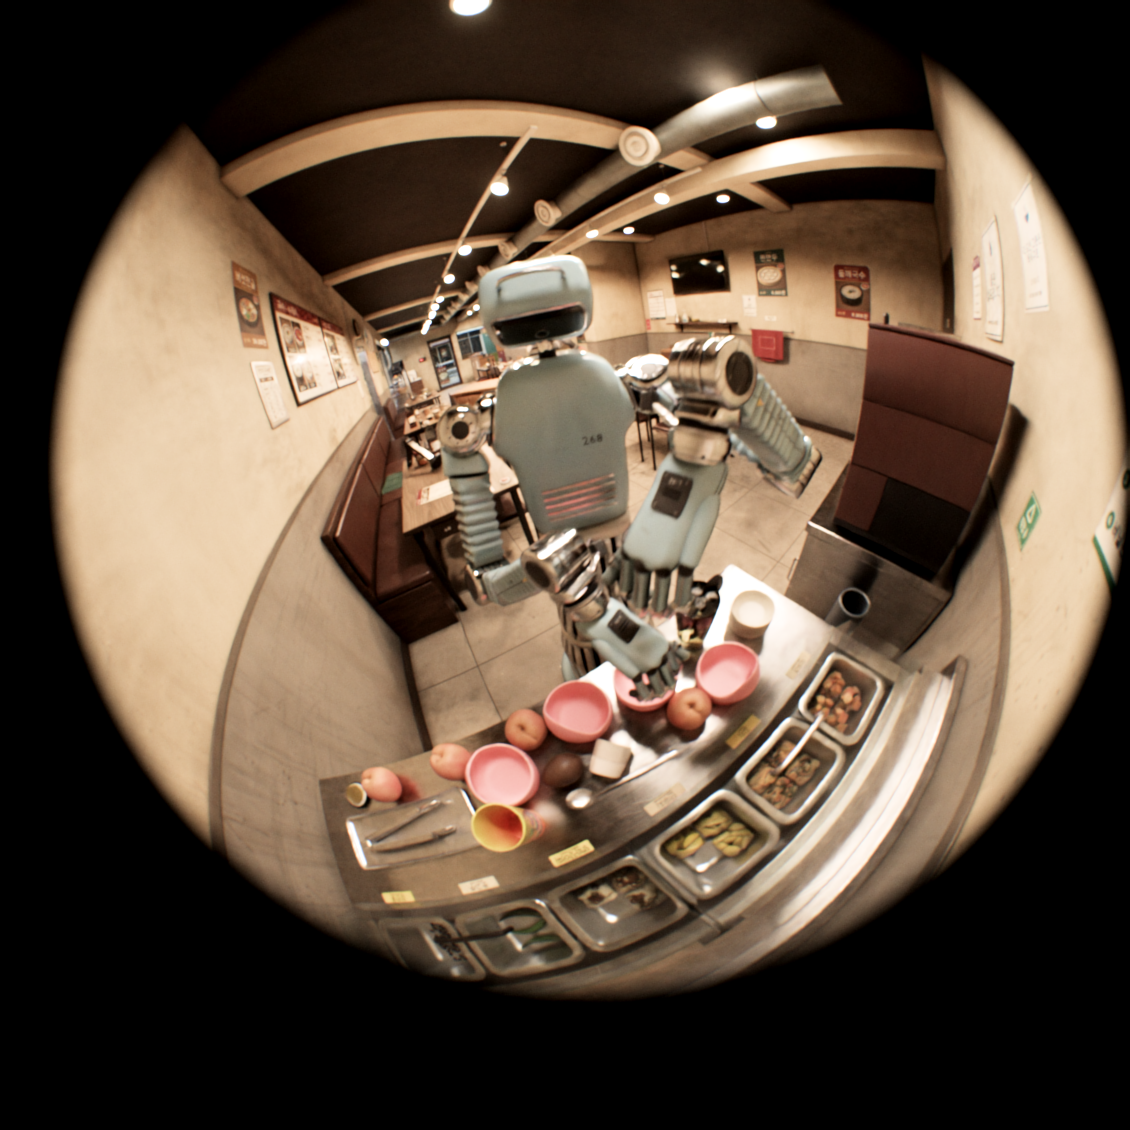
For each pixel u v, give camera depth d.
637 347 5.002
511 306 0.398
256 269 0.673
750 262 2.867
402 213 1.532
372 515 1.796
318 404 1.529
